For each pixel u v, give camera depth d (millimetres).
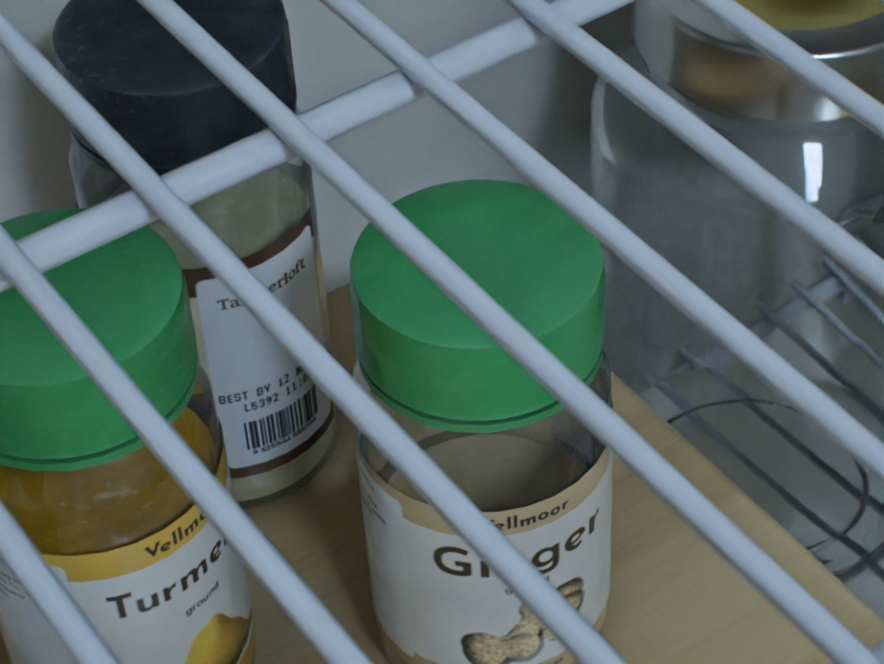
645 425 458
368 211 209
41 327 333
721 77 469
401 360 343
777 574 174
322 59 507
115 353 328
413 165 548
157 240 347
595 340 352
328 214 539
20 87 458
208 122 372
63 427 331
